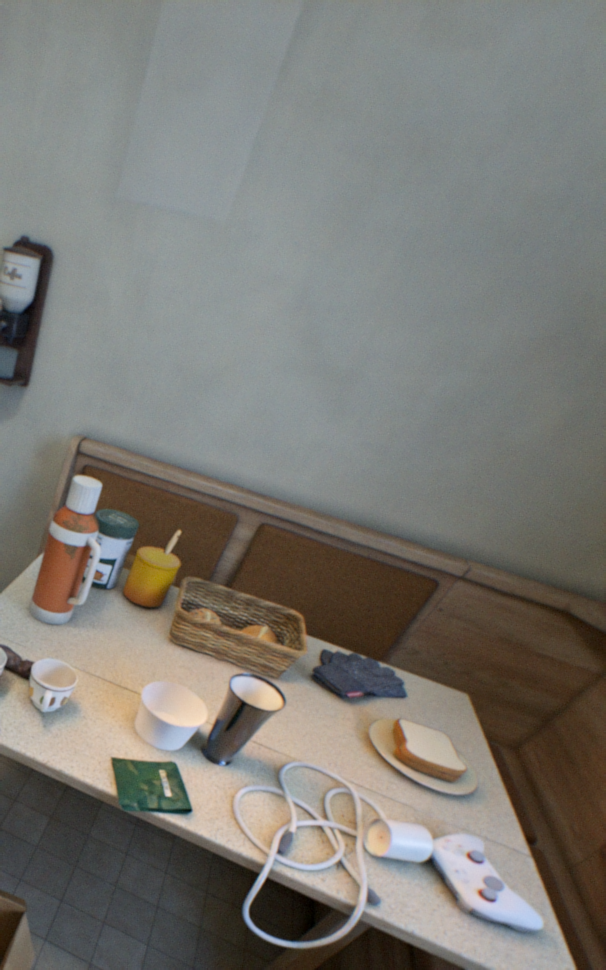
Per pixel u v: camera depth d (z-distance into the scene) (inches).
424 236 49.88
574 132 43.66
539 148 44.75
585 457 53.44
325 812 35.04
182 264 57.85
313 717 42.73
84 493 39.36
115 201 57.28
